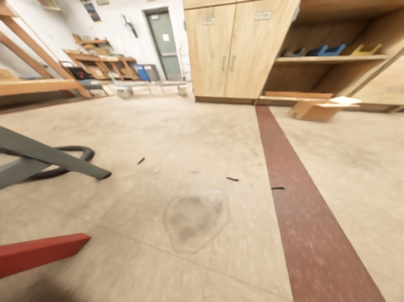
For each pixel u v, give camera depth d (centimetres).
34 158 20.3
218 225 23.8
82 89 133.7
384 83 72.1
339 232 22.7
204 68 89.6
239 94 101.1
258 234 22.4
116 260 19.3
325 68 106.8
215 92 105.0
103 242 21.4
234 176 35.0
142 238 21.9
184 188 31.4
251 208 26.7
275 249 20.5
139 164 39.6
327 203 27.7
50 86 109.0
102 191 30.6
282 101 102.8
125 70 408.6
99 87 153.8
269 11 58.7
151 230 23.0
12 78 97.9
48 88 108.2
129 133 59.9
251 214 25.6
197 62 87.1
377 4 61.8
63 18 349.7
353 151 46.0
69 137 56.2
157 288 16.8
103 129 64.2
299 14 72.3
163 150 46.7
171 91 194.9
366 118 79.2
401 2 60.0
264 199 28.6
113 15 316.2
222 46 75.4
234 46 73.9
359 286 17.0
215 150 46.7
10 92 90.9
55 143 51.5
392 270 18.3
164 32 336.1
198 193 30.1
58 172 34.4
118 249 20.5
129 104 114.9
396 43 62.1
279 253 20.1
